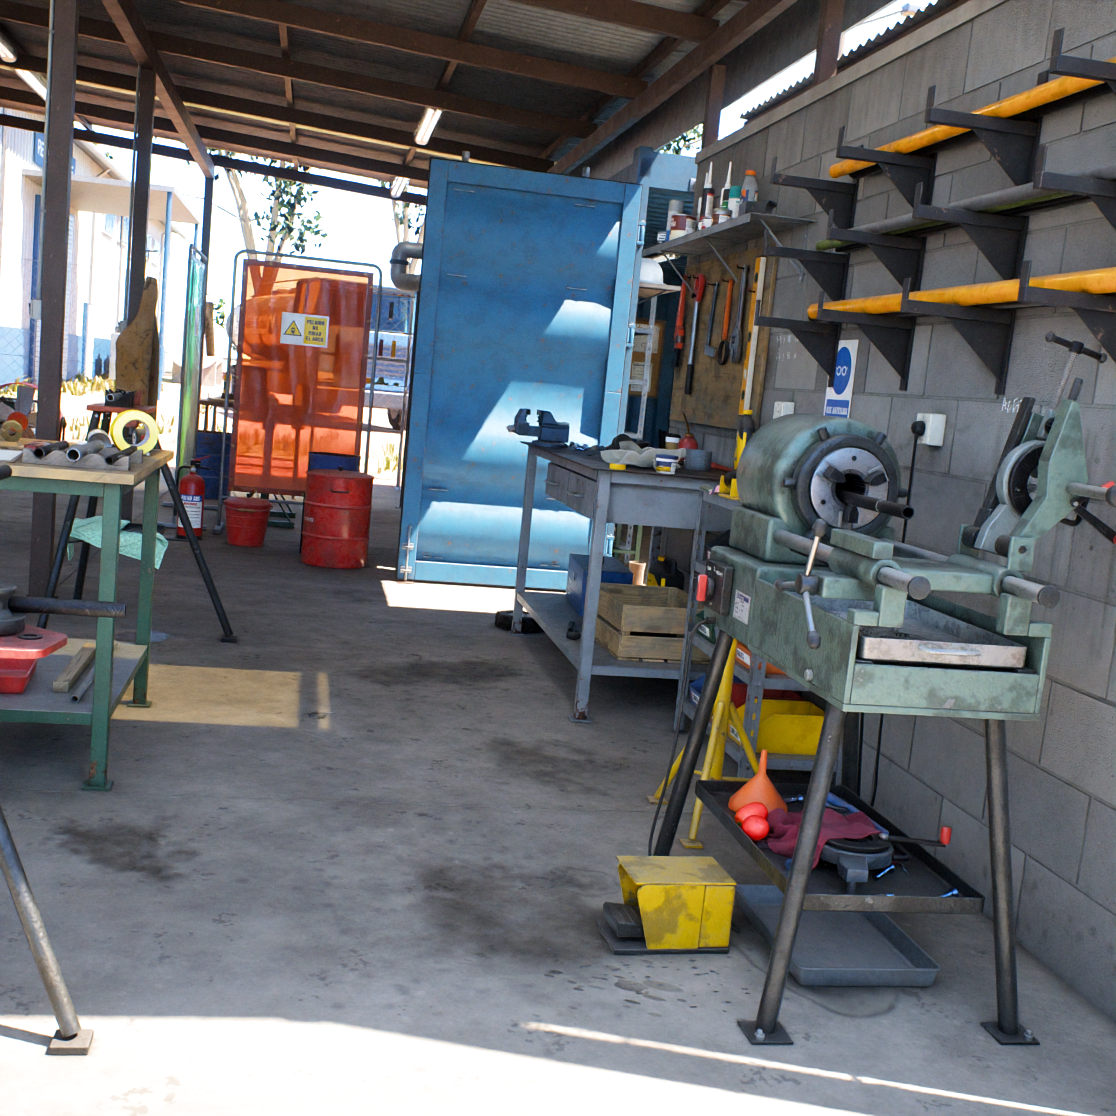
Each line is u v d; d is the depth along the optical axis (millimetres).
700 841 3421
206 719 4117
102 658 3333
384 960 2553
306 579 6974
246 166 12441
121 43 7823
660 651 4679
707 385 5503
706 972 2638
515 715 4537
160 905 2706
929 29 3692
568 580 5891
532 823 3435
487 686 4928
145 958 2464
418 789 3625
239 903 2754
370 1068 2153
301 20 6742
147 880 2827
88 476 3230
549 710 4654
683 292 5868
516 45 7048
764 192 5021
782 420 3017
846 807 2997
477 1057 2221
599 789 3785
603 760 4087
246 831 3176
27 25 8528
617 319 7202
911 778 3504
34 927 2124
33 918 2126
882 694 2309
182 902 2731
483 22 6711
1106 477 2746
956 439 3393
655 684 5242
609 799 3701
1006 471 2454
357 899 2834
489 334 7095
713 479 4467
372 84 8077
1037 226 3082
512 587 7382
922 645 2321
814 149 4535
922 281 3650
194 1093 2031
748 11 5209
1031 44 3164
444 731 4245
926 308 3110
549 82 7762
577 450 5560
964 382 3370
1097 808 2695
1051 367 2980
